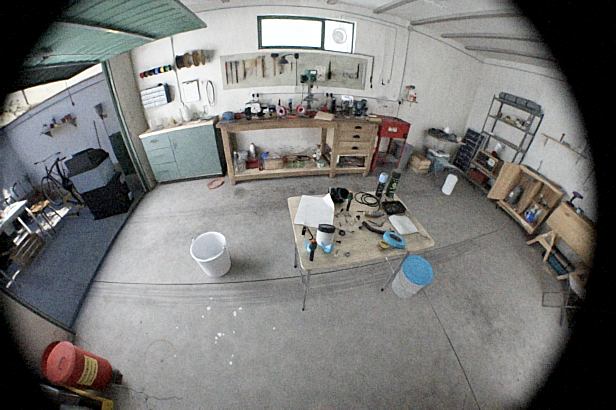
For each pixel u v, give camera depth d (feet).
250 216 7.052
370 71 7.755
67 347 1.821
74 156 4.825
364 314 4.218
